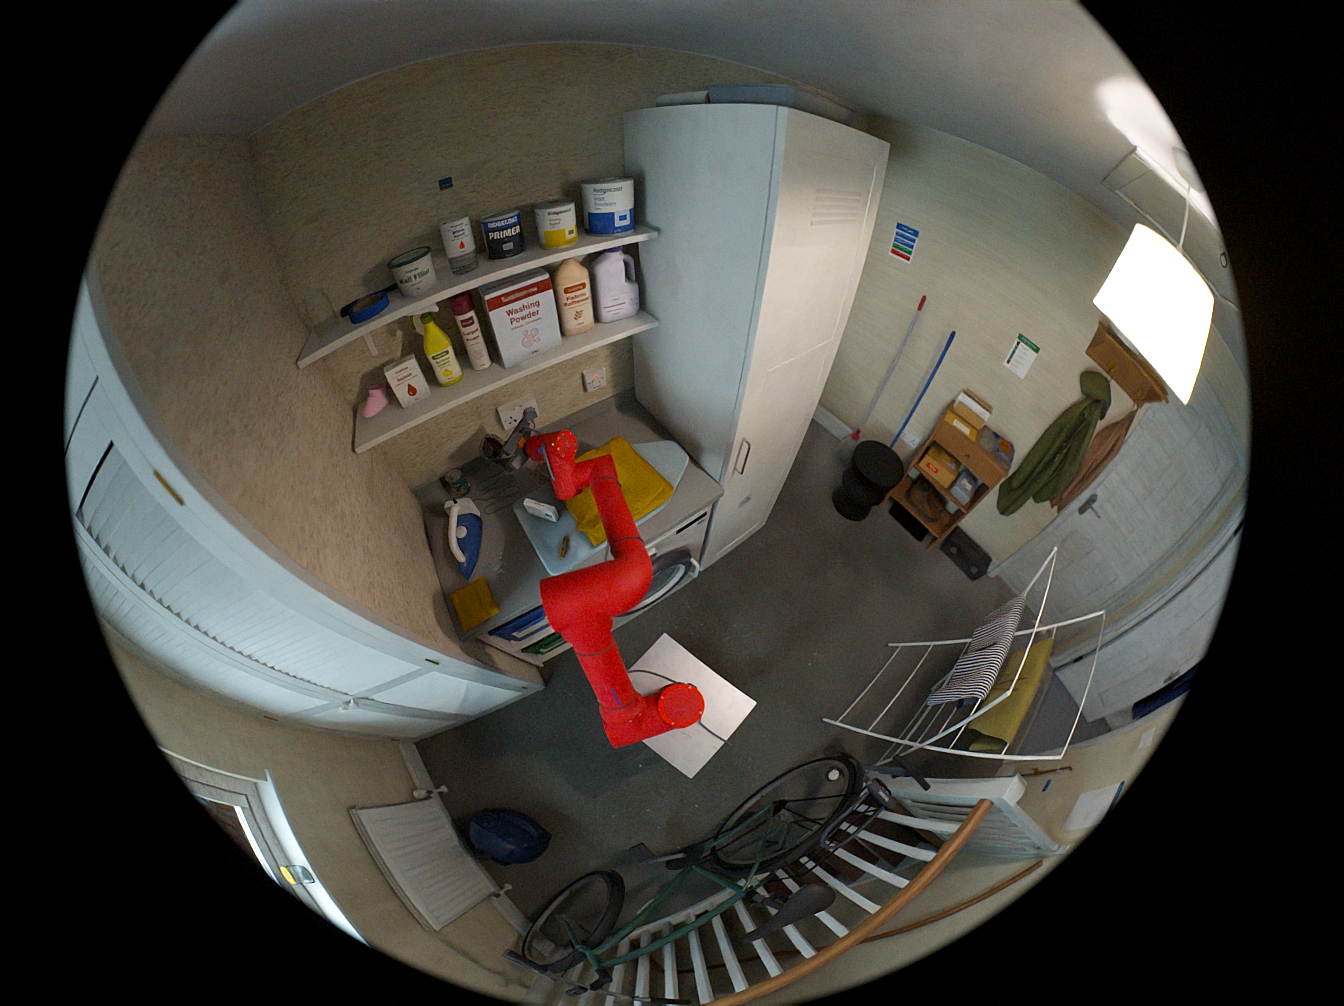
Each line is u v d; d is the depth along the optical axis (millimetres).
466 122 613
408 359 802
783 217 636
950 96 502
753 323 820
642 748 1251
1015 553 1471
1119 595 673
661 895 482
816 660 1527
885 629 1590
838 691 1385
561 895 565
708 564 1884
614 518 810
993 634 735
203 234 182
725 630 1689
